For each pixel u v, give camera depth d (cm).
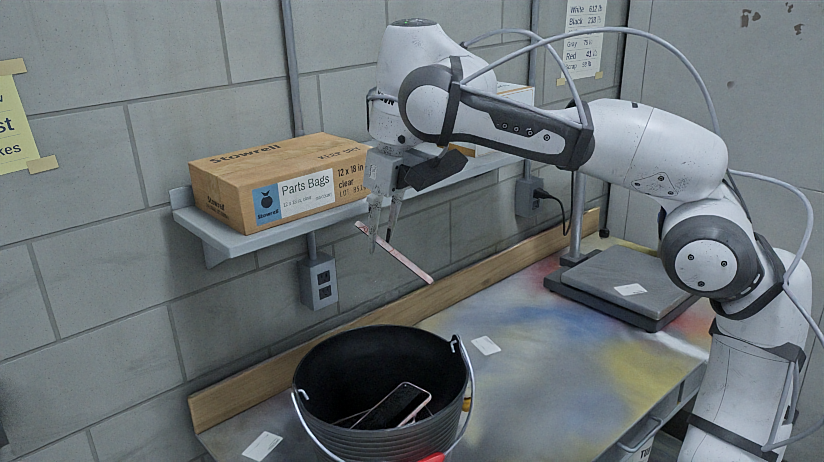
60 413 115.2
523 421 134.7
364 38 137.5
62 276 108.5
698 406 86.9
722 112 189.7
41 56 96.9
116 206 111.4
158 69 109.5
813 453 199.2
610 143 76.1
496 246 193.7
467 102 76.3
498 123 76.3
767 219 188.9
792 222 183.7
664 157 74.9
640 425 144.1
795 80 172.2
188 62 112.8
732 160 191.7
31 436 112.8
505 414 137.0
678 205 79.6
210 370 135.0
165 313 123.9
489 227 188.4
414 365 131.3
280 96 127.5
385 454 104.1
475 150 139.9
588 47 196.4
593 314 174.6
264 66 123.1
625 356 155.7
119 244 113.7
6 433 109.6
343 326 154.1
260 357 143.3
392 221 105.0
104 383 119.4
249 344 140.1
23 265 103.8
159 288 121.5
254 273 135.6
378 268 161.1
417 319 172.2
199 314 129.2
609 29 72.3
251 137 125.7
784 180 182.0
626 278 176.3
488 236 189.4
